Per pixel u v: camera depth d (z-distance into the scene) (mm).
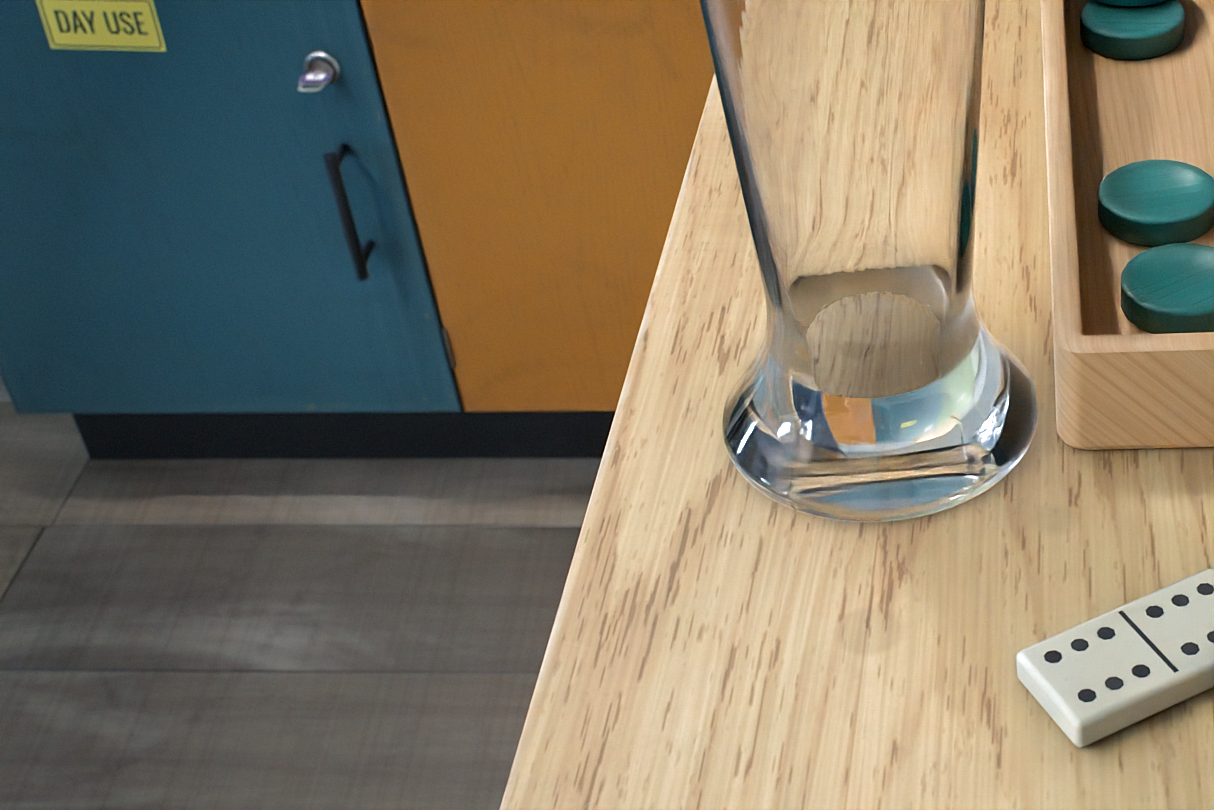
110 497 1840
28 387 1754
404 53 1519
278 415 1835
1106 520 440
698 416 477
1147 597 409
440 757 1566
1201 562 427
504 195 1595
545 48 1509
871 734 395
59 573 1762
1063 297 454
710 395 483
